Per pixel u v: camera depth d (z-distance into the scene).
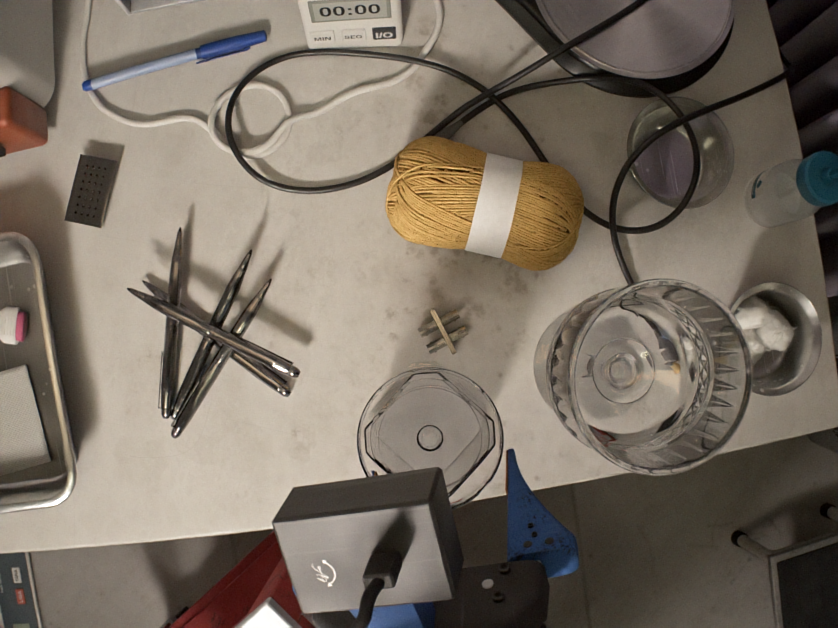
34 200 0.627
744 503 1.495
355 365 0.623
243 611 1.269
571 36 0.599
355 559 0.338
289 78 0.630
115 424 0.621
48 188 0.627
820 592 1.292
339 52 0.626
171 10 0.632
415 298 0.625
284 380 0.619
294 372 0.598
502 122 0.629
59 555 1.487
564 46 0.593
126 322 0.624
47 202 0.627
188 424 0.621
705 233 0.627
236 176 0.628
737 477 1.496
